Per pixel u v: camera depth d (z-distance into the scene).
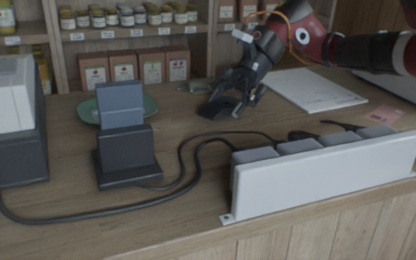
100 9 1.975
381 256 0.980
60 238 0.580
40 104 0.789
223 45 2.560
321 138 0.701
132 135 0.679
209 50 2.169
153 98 1.052
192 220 0.626
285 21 0.921
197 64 2.360
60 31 1.874
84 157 0.779
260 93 0.926
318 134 0.903
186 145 0.836
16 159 0.655
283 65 2.466
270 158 0.676
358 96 1.104
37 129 0.661
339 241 0.871
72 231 0.594
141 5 2.234
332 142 0.689
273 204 0.639
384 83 1.141
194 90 1.081
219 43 2.542
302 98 1.075
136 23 2.038
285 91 1.116
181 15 2.053
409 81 1.058
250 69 0.931
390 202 0.875
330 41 0.976
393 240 0.964
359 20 2.211
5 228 0.595
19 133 0.646
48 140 0.834
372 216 0.874
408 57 0.739
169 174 0.737
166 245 0.582
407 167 0.738
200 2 2.150
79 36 1.866
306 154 0.629
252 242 0.753
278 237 0.777
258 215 0.638
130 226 0.608
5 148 0.639
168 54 2.181
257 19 2.278
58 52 1.864
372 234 0.912
